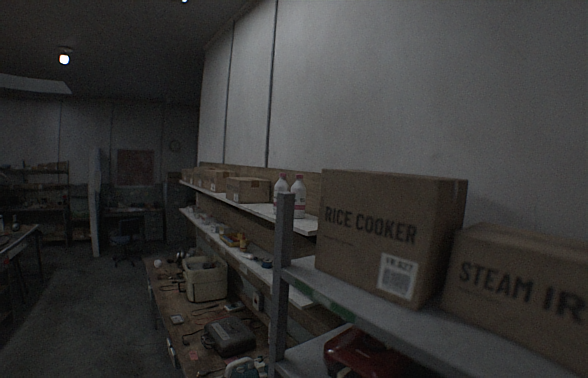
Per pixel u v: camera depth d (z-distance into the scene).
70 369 1.715
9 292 2.086
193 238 6.077
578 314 0.277
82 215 4.680
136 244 5.222
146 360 2.033
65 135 4.582
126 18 1.854
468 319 0.404
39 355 1.804
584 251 0.315
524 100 0.514
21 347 1.867
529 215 0.514
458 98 0.670
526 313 0.321
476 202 0.639
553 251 0.311
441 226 0.475
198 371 1.109
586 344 0.274
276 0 1.470
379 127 0.923
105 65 2.954
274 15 1.482
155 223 5.442
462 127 0.668
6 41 2.073
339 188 0.622
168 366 2.020
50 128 4.364
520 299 0.330
